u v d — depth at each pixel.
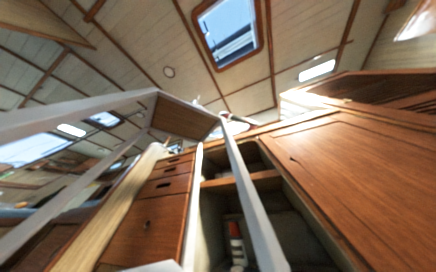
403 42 0.835
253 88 1.287
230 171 0.635
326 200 0.282
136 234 0.438
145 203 0.562
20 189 1.170
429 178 0.243
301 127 0.526
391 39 0.877
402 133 0.330
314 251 0.414
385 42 0.911
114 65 1.047
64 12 0.760
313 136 0.462
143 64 1.053
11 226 0.882
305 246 0.432
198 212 0.483
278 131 0.573
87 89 1.227
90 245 0.429
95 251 0.432
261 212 0.164
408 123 0.352
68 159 2.127
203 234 0.445
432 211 0.210
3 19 0.517
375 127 0.378
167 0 0.744
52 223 0.582
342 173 0.317
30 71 1.045
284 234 0.482
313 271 0.351
